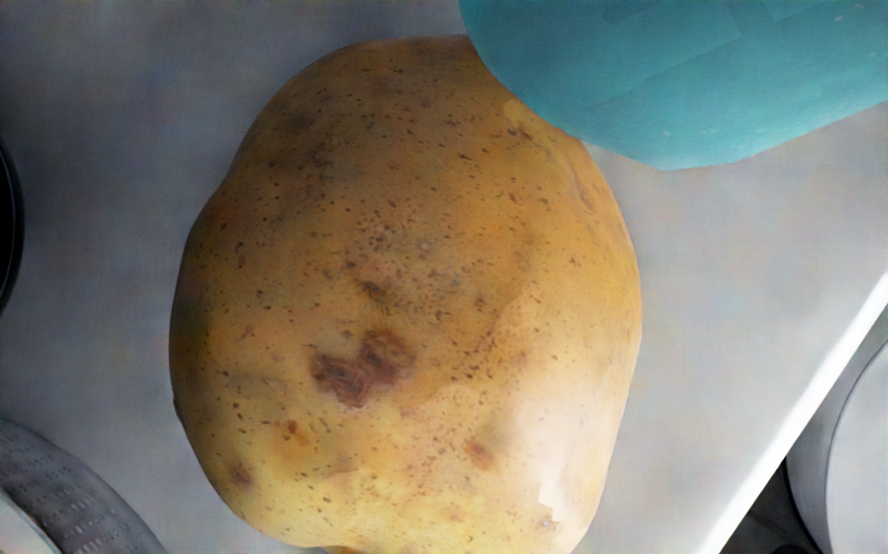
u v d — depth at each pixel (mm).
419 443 264
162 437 336
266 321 265
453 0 331
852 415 898
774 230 327
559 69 95
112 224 336
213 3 334
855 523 891
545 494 272
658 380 329
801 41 91
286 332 264
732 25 91
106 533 312
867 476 886
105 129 336
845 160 326
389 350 261
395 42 288
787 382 327
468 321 262
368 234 263
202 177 335
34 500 298
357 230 264
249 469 271
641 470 330
